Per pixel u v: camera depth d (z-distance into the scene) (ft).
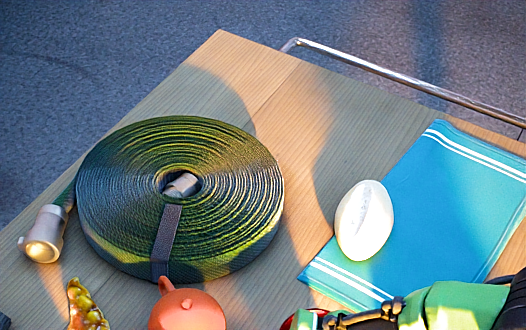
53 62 8.581
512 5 9.967
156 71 8.582
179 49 8.887
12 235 3.487
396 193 3.804
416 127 4.169
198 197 3.499
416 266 3.495
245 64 4.459
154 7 9.441
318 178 3.856
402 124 4.179
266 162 3.702
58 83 8.337
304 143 4.027
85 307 3.224
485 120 8.346
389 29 9.423
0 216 6.999
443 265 3.508
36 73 8.431
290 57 4.532
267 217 3.457
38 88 8.259
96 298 3.279
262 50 4.562
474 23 9.627
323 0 9.777
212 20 9.326
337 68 8.821
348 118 4.186
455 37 9.392
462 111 8.427
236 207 3.481
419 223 3.677
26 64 8.528
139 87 8.373
